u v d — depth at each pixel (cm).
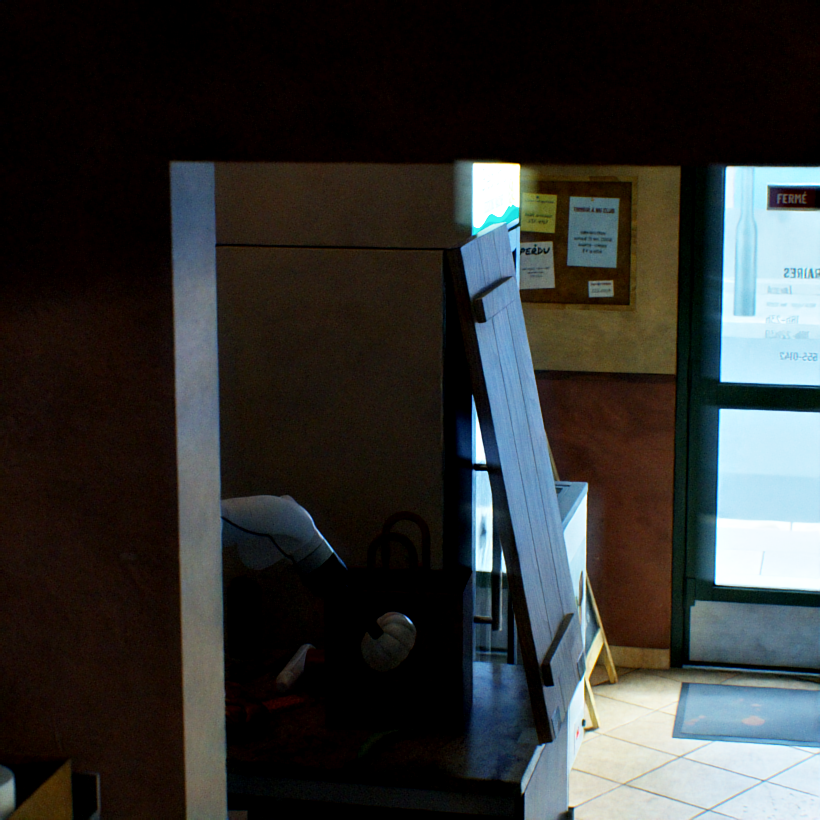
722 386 682.3
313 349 428.7
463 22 164.6
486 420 355.6
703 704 662.9
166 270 174.5
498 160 166.0
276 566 439.8
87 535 180.8
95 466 179.4
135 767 183.9
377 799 358.4
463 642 371.7
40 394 179.3
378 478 430.7
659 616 698.6
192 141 171.8
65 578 182.1
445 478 428.5
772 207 669.0
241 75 169.7
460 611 368.3
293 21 167.9
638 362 684.2
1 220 177.1
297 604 440.3
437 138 166.9
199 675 185.9
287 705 385.2
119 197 174.2
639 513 693.6
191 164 178.2
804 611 689.7
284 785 362.1
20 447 180.7
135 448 178.2
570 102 163.8
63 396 178.8
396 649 347.5
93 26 171.9
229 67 169.9
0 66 174.5
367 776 354.8
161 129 172.2
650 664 702.1
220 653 191.9
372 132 168.1
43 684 184.5
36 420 179.9
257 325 430.6
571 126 164.2
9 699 185.6
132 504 179.2
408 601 369.5
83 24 172.1
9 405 180.2
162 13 170.3
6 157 175.9
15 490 181.6
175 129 171.9
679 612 699.6
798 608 690.0
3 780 170.0
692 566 696.0
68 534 181.2
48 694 184.6
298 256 425.8
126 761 184.0
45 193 175.7
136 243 174.6
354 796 359.4
